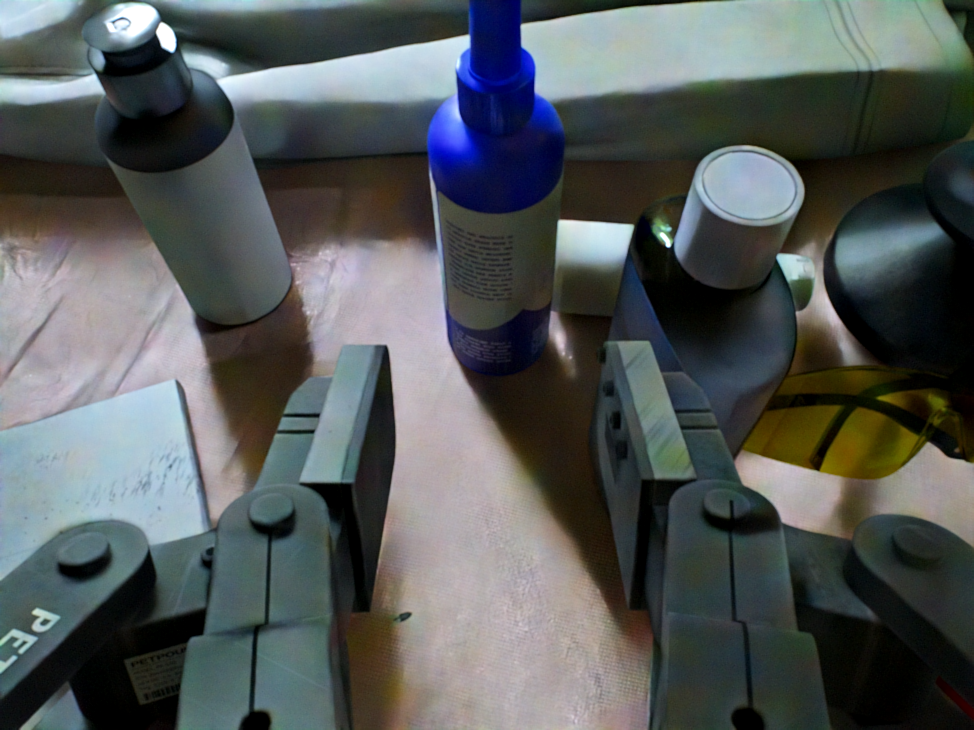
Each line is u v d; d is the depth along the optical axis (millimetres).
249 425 388
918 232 389
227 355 408
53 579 83
